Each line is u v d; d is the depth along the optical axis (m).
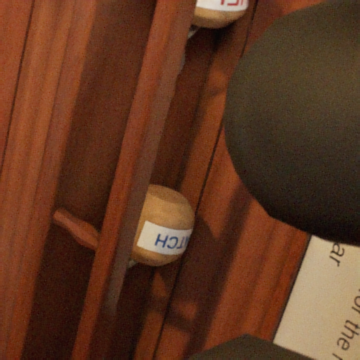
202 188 0.462
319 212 0.059
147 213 0.416
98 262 0.379
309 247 0.411
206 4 0.365
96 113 0.392
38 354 0.444
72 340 0.463
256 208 0.438
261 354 0.057
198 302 0.475
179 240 0.424
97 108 0.391
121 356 0.511
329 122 0.055
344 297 0.401
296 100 0.057
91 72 0.377
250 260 0.445
